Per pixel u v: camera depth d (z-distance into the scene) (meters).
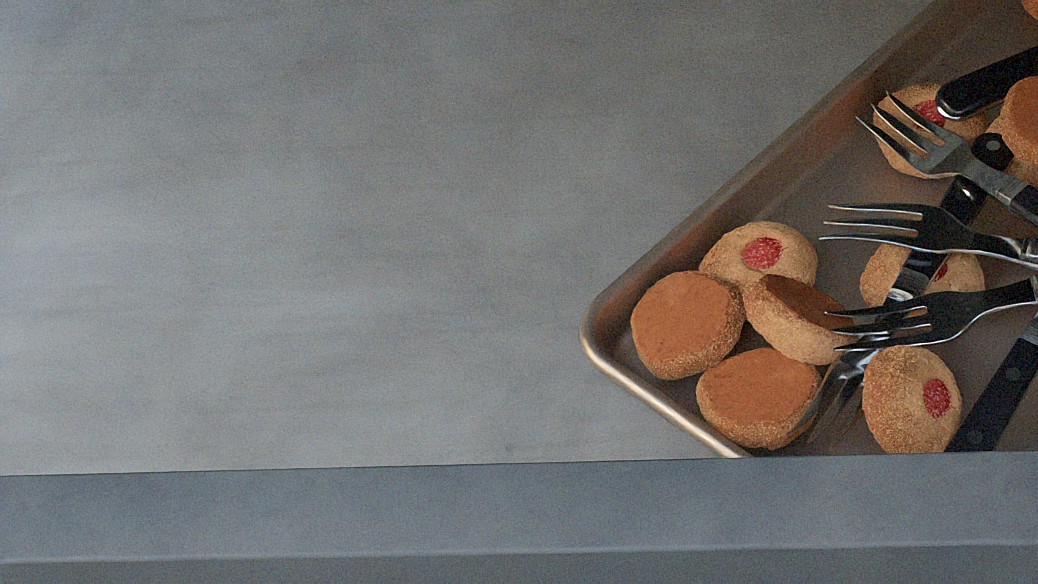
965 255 1.147
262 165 1.276
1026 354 1.093
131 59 1.339
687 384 1.148
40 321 1.232
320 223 1.245
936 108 1.204
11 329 1.231
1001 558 0.869
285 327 1.206
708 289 1.146
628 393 1.151
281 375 1.188
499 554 0.891
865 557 0.875
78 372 1.207
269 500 0.919
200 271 1.237
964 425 1.086
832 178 1.213
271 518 0.913
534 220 1.226
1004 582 0.881
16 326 1.232
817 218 1.199
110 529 0.921
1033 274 1.159
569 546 0.887
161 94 1.319
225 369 1.195
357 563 0.902
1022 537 0.862
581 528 0.891
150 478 0.933
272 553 0.904
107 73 1.335
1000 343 1.137
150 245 1.253
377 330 1.196
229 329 1.210
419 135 1.273
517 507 0.900
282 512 0.914
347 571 0.907
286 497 0.918
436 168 1.257
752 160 1.196
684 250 1.178
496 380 1.167
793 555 0.877
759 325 1.115
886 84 1.233
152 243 1.253
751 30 1.285
